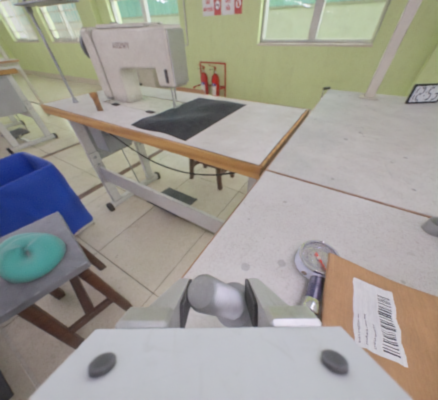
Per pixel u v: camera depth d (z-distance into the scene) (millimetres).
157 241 1225
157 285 1013
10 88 1944
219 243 304
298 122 688
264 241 305
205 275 104
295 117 723
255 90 2983
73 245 669
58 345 826
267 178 433
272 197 384
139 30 656
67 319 901
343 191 396
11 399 706
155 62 695
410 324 211
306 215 345
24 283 570
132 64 759
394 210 350
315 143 558
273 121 696
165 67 685
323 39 2289
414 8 685
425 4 1751
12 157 1072
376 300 223
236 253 290
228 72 3033
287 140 622
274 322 67
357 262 275
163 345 53
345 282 230
